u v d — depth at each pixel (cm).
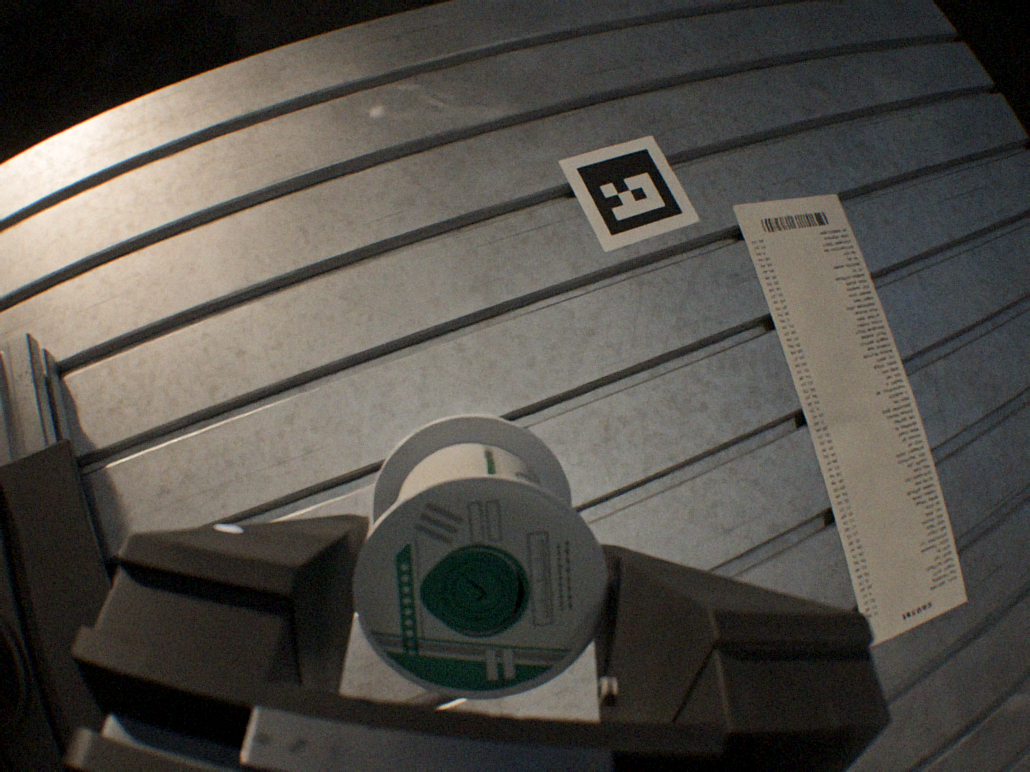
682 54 50.3
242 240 41.8
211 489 37.4
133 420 37.8
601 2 50.9
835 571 40.2
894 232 48.0
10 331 38.1
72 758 6.4
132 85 144.6
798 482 41.6
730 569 40.8
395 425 39.7
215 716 8.0
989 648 39.7
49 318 38.8
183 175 42.6
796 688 9.5
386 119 45.5
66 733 27.8
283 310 40.9
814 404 43.1
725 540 40.0
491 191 44.8
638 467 40.7
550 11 50.0
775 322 44.5
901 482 42.4
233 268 41.2
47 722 27.0
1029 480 43.7
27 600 29.6
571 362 42.1
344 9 156.8
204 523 36.8
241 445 38.3
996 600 40.8
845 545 40.7
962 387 45.1
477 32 48.6
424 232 43.8
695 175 47.0
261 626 9.2
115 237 40.9
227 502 37.3
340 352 40.6
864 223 47.8
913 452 43.1
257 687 8.0
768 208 47.0
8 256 39.5
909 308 46.3
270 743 7.4
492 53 49.2
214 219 43.3
